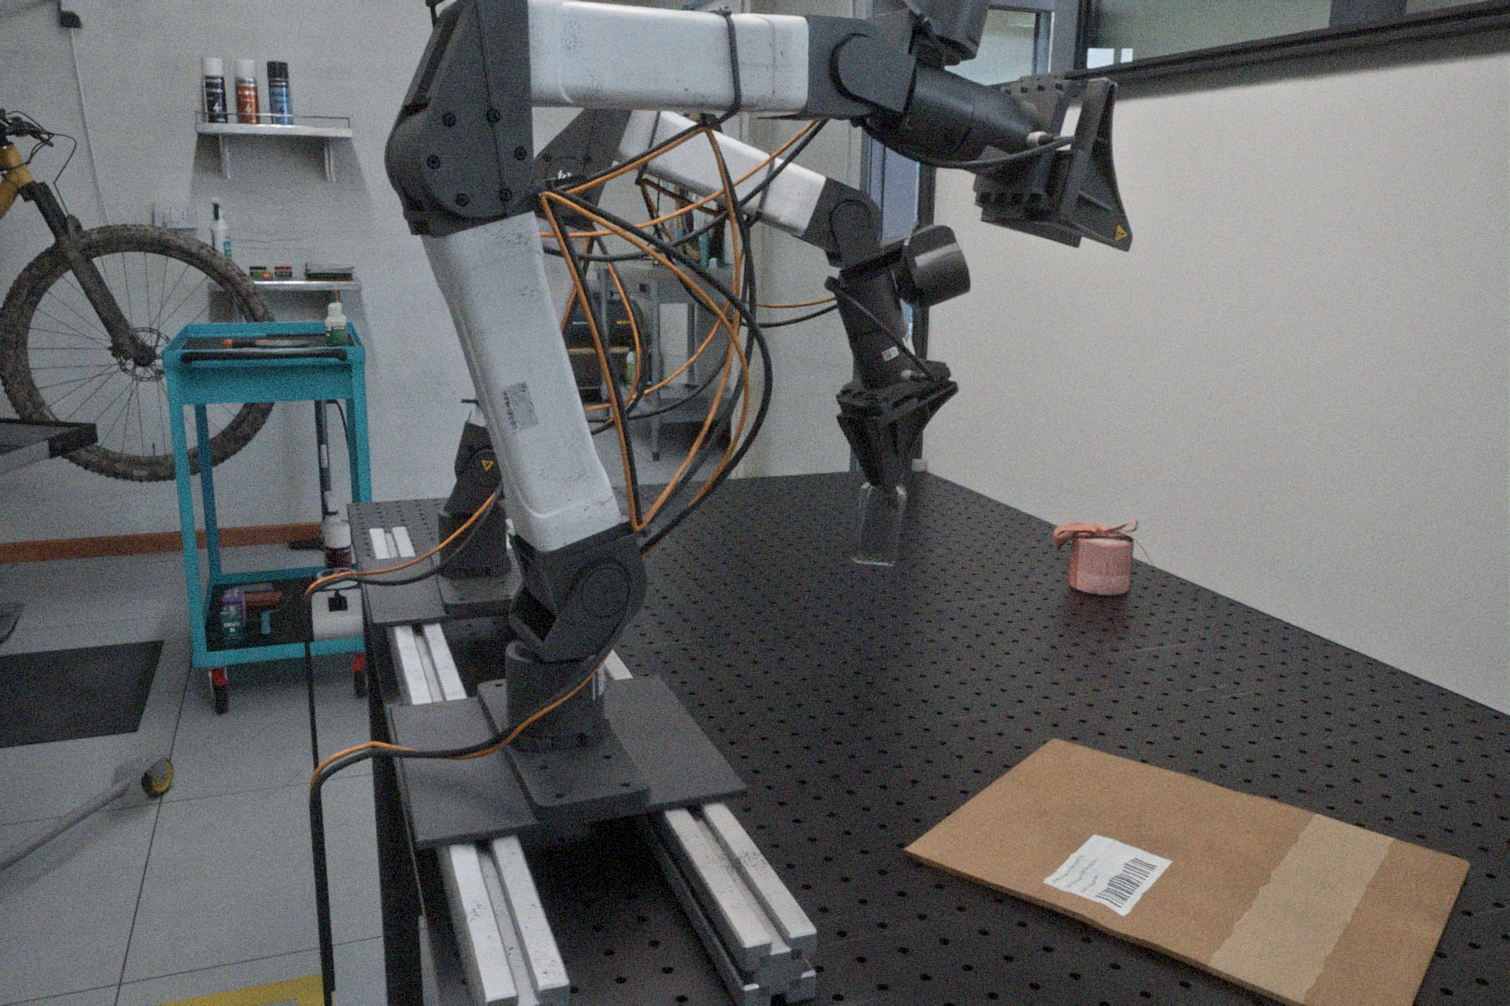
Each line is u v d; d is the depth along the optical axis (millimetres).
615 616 746
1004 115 811
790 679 1032
